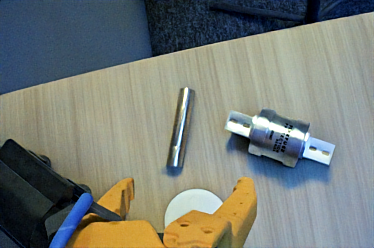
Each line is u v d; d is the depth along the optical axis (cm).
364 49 29.7
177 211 29.3
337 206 28.2
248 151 29.9
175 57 32.1
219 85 31.1
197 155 30.5
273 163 29.5
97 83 32.9
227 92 30.9
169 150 30.1
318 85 29.8
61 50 65.9
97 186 31.4
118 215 20.9
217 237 17.1
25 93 33.9
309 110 29.7
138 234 17.3
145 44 123.8
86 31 78.3
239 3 128.1
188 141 30.8
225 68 31.3
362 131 28.7
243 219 20.6
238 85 30.9
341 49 30.0
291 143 26.7
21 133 33.3
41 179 27.5
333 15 122.3
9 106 34.0
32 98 33.7
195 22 129.5
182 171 30.5
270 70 30.6
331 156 27.2
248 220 21.3
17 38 52.9
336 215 28.1
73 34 71.9
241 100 30.6
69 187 26.9
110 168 31.5
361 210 27.9
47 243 25.2
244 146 30.0
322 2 123.6
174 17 131.0
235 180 29.8
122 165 31.4
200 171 30.3
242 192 22.7
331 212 28.2
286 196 28.9
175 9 131.4
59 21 67.0
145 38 125.3
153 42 130.8
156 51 130.1
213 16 128.8
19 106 33.8
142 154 31.3
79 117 32.6
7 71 49.3
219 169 30.1
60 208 26.5
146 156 31.2
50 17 63.9
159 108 31.6
